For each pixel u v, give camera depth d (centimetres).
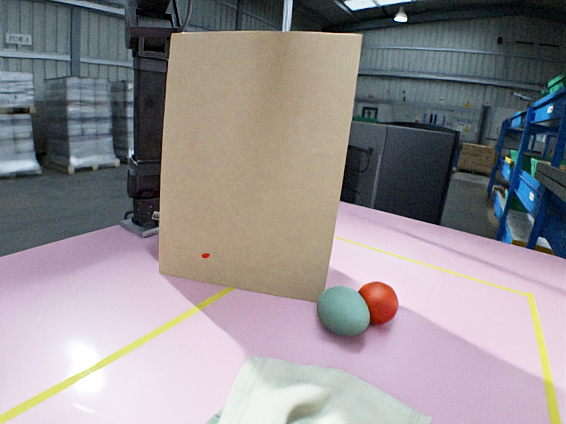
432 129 140.6
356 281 50.5
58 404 23.3
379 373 31.5
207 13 859.7
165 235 46.0
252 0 997.1
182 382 28.3
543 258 64.9
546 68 958.7
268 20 1090.1
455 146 130.9
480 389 29.0
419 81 1238.6
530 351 34.5
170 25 49.2
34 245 232.6
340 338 36.7
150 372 29.0
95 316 35.8
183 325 36.5
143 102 51.7
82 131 493.0
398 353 34.6
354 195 126.4
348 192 131.4
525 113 351.1
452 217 417.9
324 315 36.2
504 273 56.4
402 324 40.0
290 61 37.4
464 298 47.0
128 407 24.7
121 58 689.5
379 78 1330.0
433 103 1230.0
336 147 38.5
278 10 1121.4
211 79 40.1
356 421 23.9
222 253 44.8
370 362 33.0
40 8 507.1
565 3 803.7
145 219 61.3
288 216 41.7
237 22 961.6
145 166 55.7
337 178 39.4
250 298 43.5
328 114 37.8
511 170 386.8
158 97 52.9
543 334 37.8
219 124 41.0
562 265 61.5
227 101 40.2
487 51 1061.9
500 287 50.8
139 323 35.8
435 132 122.9
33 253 48.3
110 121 596.6
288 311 41.3
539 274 56.6
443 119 1178.4
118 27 659.9
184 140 42.6
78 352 29.8
